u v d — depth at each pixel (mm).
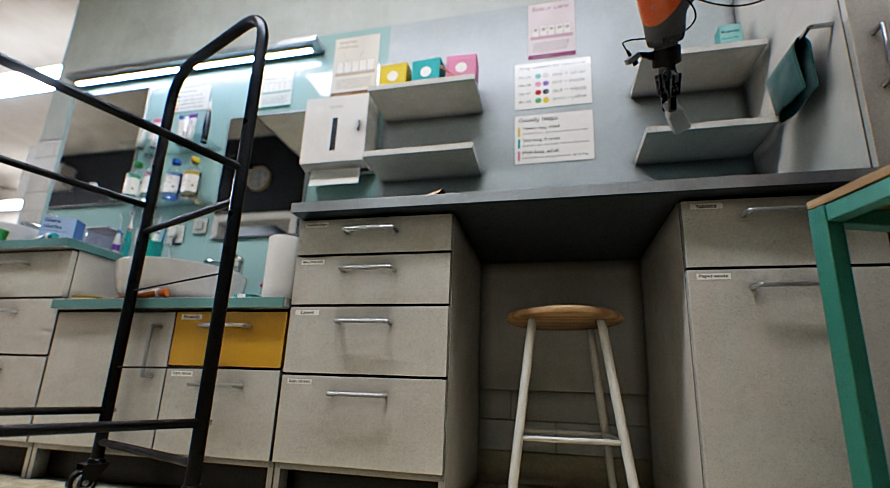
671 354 1138
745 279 974
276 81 2098
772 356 928
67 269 1407
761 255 978
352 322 1115
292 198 1907
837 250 730
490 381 1535
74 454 1310
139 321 1299
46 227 1674
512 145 1755
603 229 1257
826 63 1141
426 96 1727
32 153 2413
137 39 2393
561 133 1719
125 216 2106
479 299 1581
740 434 907
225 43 1282
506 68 1844
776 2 1382
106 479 1267
